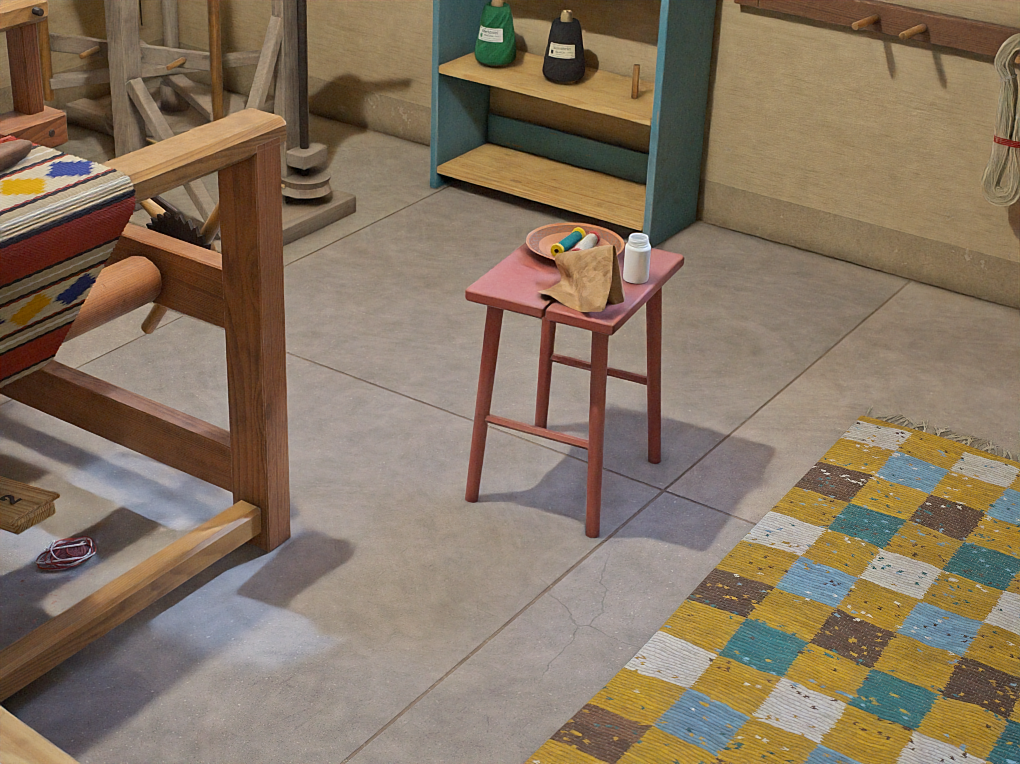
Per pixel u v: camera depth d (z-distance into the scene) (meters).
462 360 3.898
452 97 4.755
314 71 5.273
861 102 4.289
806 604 3.085
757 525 3.313
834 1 4.188
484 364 3.229
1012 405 3.806
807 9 4.236
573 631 3.000
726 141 4.549
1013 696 2.871
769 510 3.378
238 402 3.067
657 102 4.304
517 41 4.806
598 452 3.192
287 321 4.042
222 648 2.919
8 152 2.562
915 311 4.222
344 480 3.417
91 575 3.095
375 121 5.210
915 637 3.009
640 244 3.159
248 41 5.382
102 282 2.951
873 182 4.353
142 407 3.260
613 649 2.959
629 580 3.146
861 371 3.924
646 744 2.727
